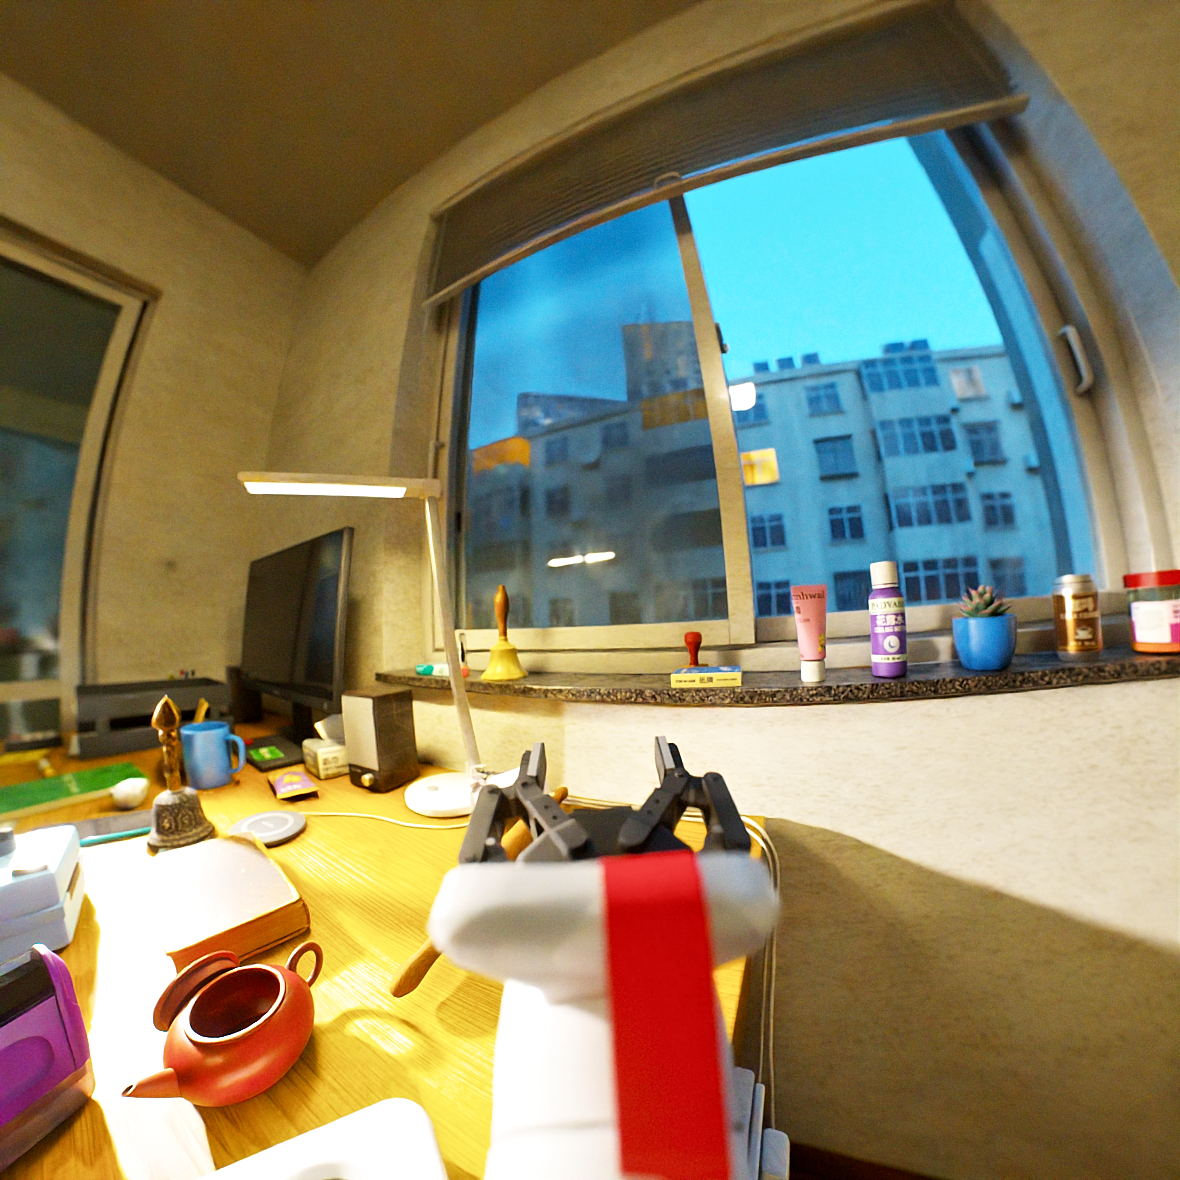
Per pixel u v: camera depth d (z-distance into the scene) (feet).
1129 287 0.946
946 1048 0.979
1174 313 0.799
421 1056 0.487
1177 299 0.773
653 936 0.238
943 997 1.034
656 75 1.945
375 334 3.051
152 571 2.822
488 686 2.046
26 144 1.422
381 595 2.644
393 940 0.798
